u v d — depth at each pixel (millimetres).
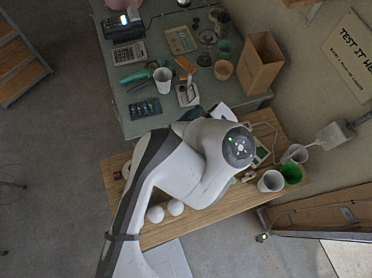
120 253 307
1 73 1627
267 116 1055
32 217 1500
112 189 888
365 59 623
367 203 745
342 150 803
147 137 381
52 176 1611
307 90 881
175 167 373
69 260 1416
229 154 365
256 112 1060
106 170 916
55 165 1643
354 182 794
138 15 1076
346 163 803
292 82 951
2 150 1664
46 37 2102
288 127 1075
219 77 1069
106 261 303
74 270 1397
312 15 748
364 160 729
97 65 2009
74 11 2252
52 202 1543
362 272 1485
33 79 1844
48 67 1891
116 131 1774
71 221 1504
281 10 884
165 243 1475
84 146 1712
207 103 1041
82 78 1948
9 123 1750
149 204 874
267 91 1086
